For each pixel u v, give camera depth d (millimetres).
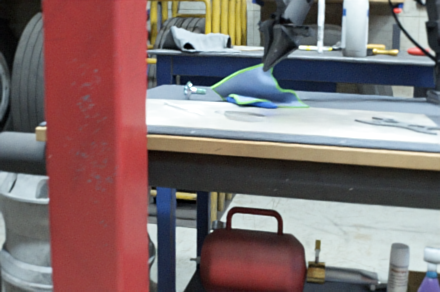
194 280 2024
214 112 974
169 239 1597
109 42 585
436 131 845
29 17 4292
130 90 626
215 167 804
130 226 647
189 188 830
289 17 1065
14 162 874
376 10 3739
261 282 1713
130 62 621
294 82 1513
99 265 629
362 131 825
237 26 3640
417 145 740
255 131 804
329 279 1751
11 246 1755
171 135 793
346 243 2907
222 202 3347
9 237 1760
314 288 1980
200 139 780
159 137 792
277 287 1706
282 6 1081
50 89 608
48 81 607
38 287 1666
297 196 793
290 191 788
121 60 594
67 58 598
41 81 3233
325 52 1767
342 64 1420
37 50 3283
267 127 836
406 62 1357
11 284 1708
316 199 793
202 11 3996
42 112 3249
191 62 1503
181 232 3013
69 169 618
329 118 943
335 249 2823
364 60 1378
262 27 1103
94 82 596
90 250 629
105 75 592
